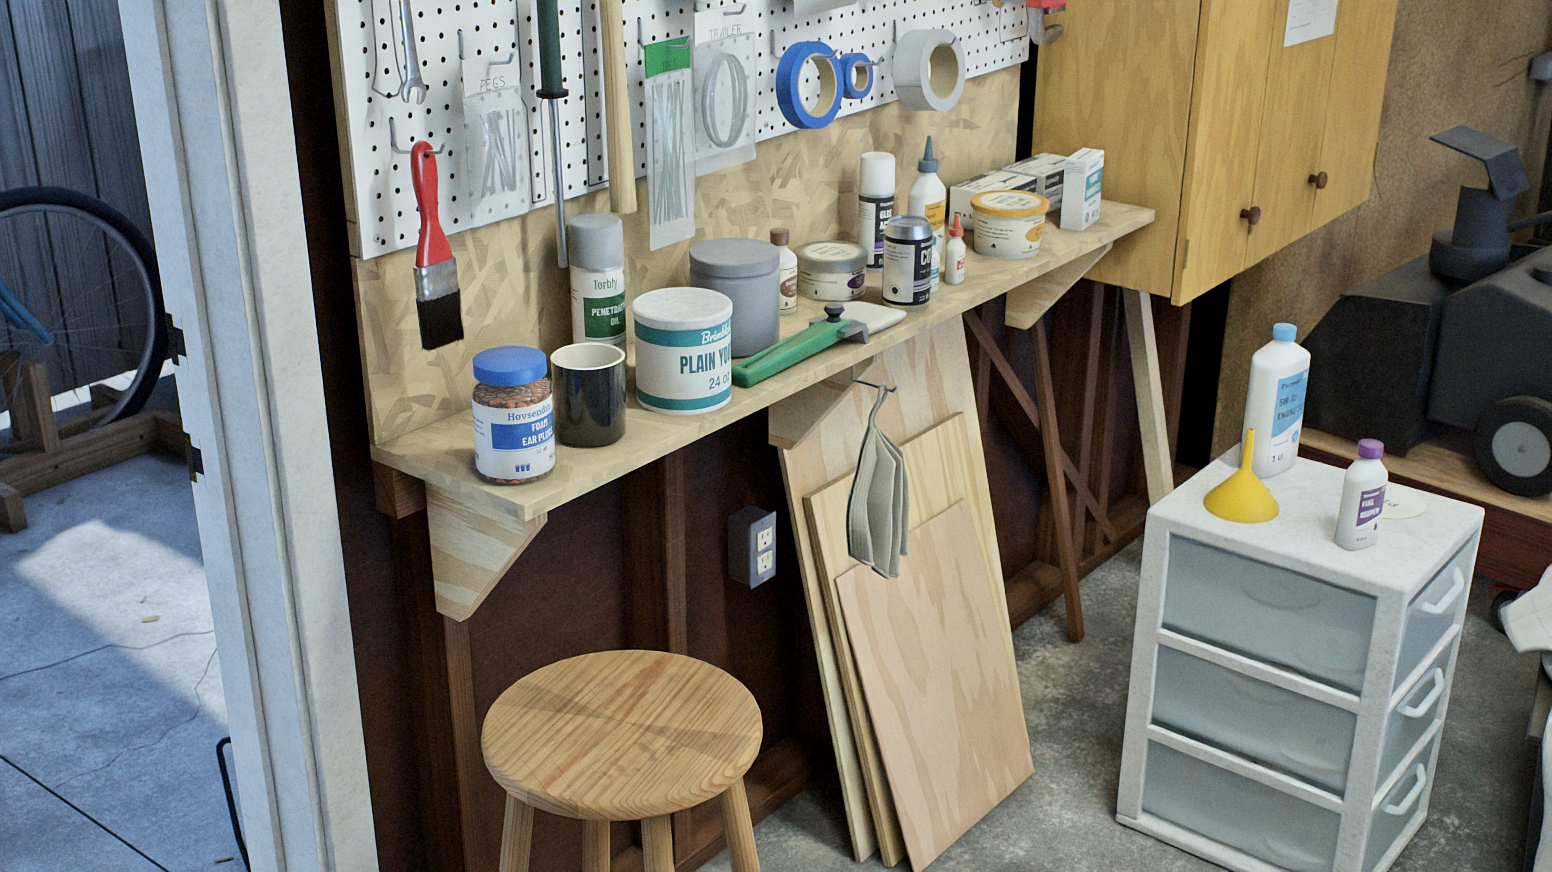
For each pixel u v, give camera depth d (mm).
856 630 2602
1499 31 4810
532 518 1830
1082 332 3305
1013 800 2857
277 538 1839
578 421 1883
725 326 1974
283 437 1792
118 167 4313
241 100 1648
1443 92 4559
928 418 2792
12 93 4048
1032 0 2628
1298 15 2895
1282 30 2859
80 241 4284
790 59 2183
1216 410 3898
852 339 2209
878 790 2660
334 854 2010
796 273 2289
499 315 1997
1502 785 2902
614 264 2005
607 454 1883
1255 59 2803
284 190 1713
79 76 4171
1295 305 4095
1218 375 3864
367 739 2165
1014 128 2816
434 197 1786
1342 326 3420
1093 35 2759
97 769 2927
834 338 2163
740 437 2629
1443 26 4420
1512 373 3252
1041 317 3174
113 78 4240
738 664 2787
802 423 2392
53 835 2758
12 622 3379
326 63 1852
